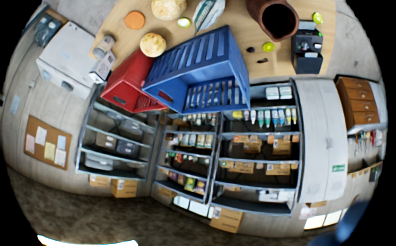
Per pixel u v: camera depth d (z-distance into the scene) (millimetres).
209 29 378
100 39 416
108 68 541
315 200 700
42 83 737
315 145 965
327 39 176
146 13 315
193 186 1737
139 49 486
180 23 358
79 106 1467
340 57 532
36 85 619
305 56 265
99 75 488
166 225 1478
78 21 707
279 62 430
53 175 871
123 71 497
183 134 2282
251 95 1943
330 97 928
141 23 353
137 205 1928
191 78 707
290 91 1366
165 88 616
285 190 1009
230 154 2024
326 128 909
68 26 616
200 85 718
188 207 2114
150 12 313
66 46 730
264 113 1653
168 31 408
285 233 922
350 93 573
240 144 1989
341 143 690
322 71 334
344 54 436
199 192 1656
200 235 1315
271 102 1899
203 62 324
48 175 772
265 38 344
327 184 671
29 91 486
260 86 1656
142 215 1597
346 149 603
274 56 411
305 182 896
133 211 1628
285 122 1472
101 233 695
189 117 2251
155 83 439
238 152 1959
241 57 443
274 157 1590
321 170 806
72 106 1346
